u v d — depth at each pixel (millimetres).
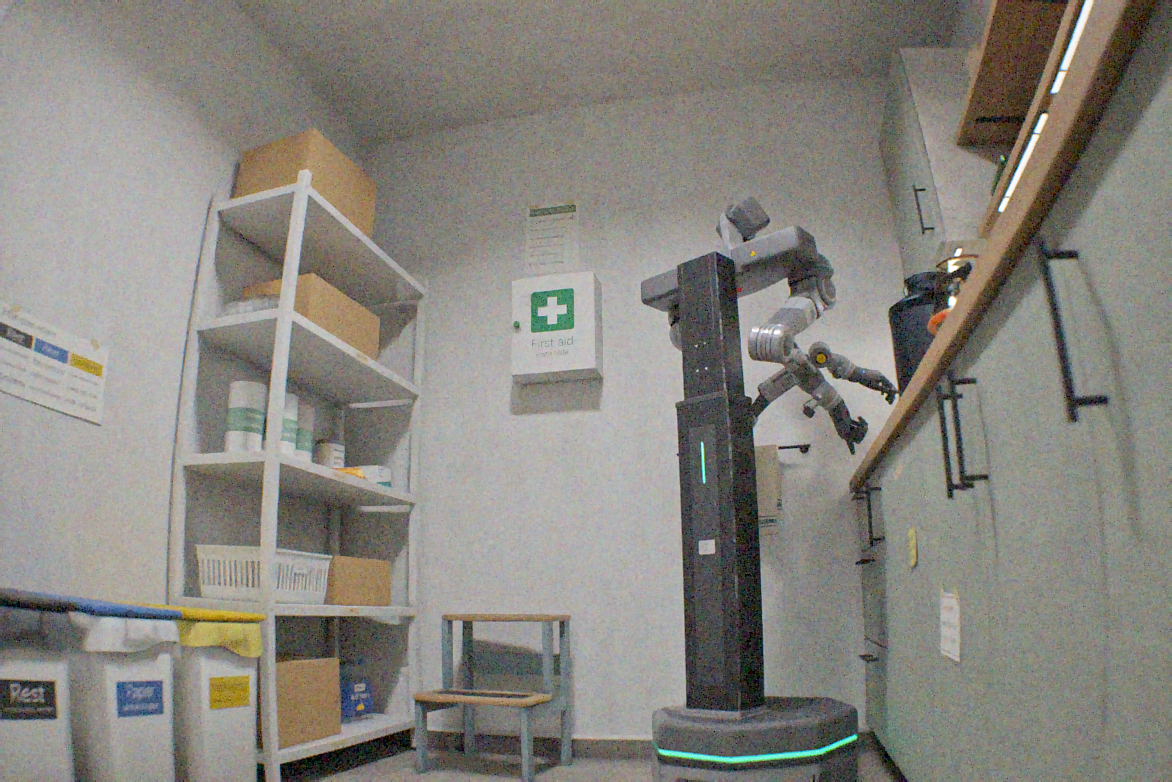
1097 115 466
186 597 1878
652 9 2484
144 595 1812
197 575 2048
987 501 912
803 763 1583
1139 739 427
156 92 1911
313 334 2154
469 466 2788
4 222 1372
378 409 2932
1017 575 784
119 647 1236
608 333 2789
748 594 1781
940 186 2022
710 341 1953
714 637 1769
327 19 2430
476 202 3059
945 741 1114
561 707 2324
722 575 1789
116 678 1221
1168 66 340
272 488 1888
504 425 2795
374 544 2801
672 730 1715
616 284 2829
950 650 1110
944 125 2062
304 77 2744
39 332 1510
